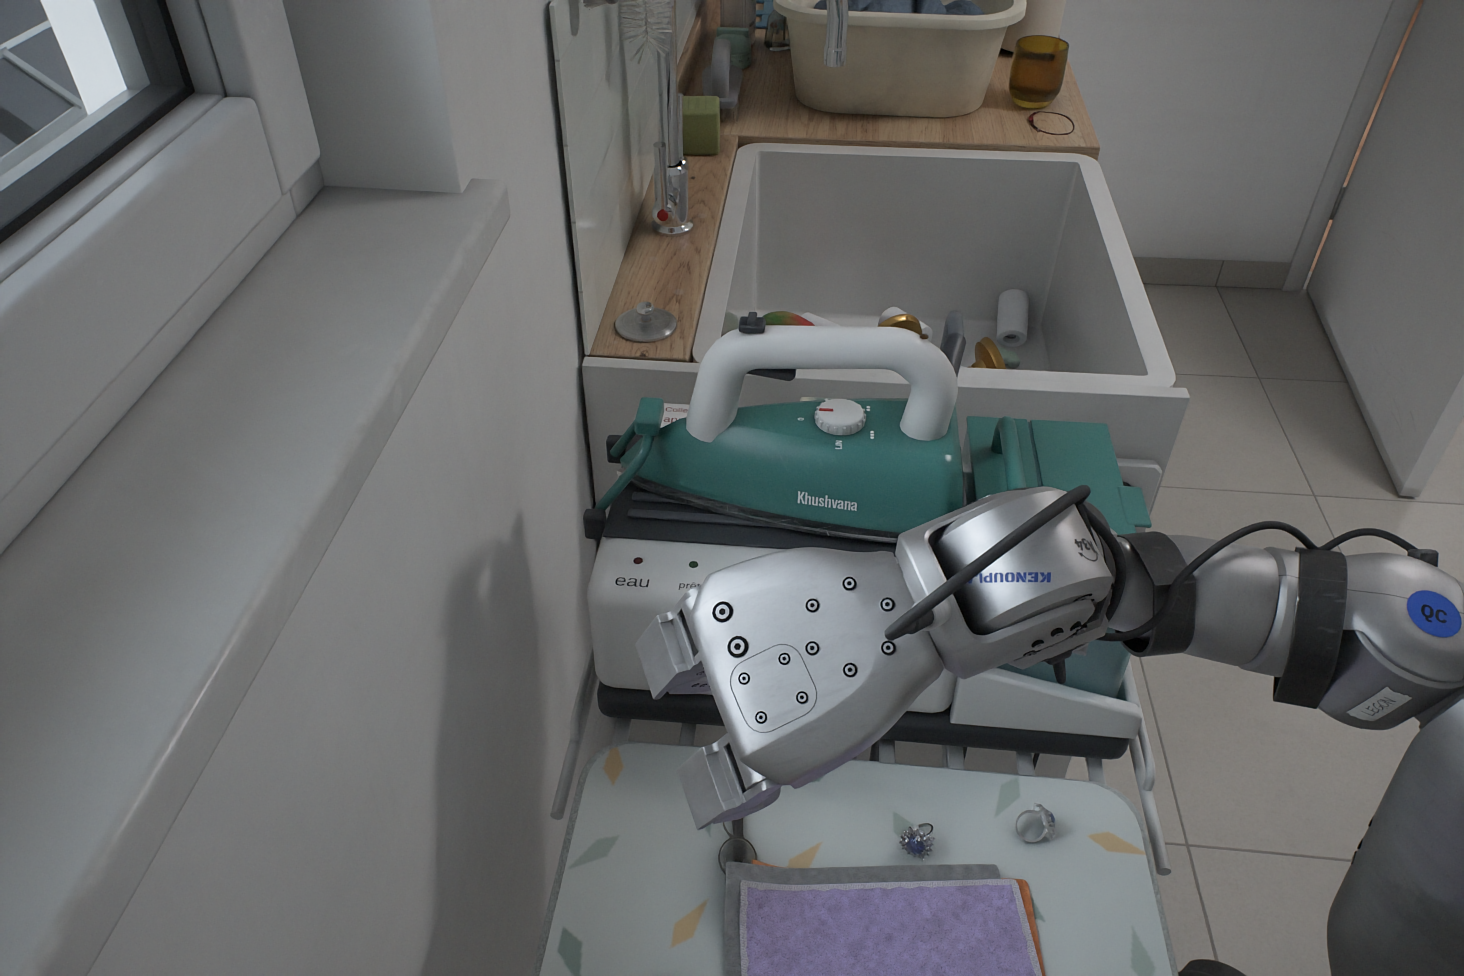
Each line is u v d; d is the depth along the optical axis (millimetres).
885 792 782
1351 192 2833
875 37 1580
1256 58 2700
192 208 578
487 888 953
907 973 677
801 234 1673
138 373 577
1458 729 553
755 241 1679
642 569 780
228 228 613
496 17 826
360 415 573
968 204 1620
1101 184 1509
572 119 1034
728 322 1307
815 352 745
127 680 438
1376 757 1885
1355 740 1911
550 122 998
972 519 406
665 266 1318
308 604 574
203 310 633
